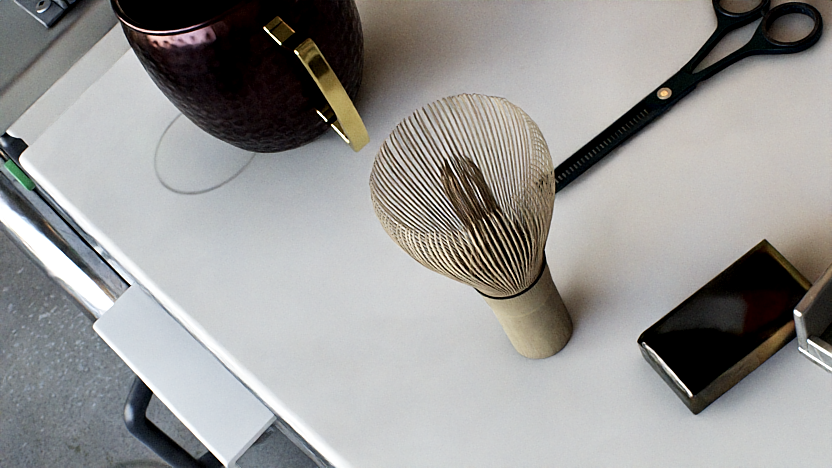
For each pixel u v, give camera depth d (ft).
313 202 1.764
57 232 3.120
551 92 1.726
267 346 1.653
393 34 1.895
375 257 1.673
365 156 1.778
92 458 5.253
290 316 1.668
